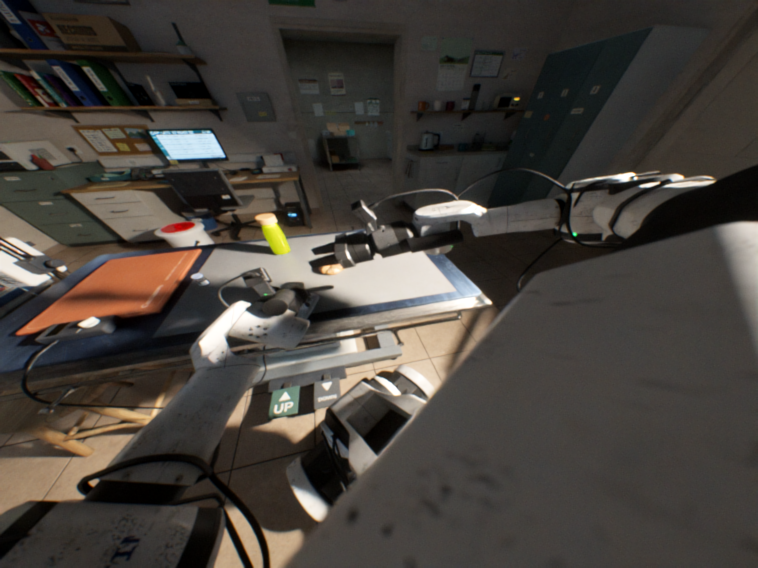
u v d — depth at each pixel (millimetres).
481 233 417
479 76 2260
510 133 2793
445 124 2554
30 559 118
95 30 1455
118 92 1759
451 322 1395
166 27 1642
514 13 1972
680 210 157
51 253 2137
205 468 198
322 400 903
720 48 1367
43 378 509
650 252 82
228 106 2047
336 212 3043
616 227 272
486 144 2485
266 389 1062
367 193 3791
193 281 725
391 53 4998
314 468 685
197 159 2161
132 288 680
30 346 524
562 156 1934
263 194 2651
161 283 699
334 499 654
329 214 2982
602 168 2044
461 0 1846
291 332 338
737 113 1433
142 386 1079
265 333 326
